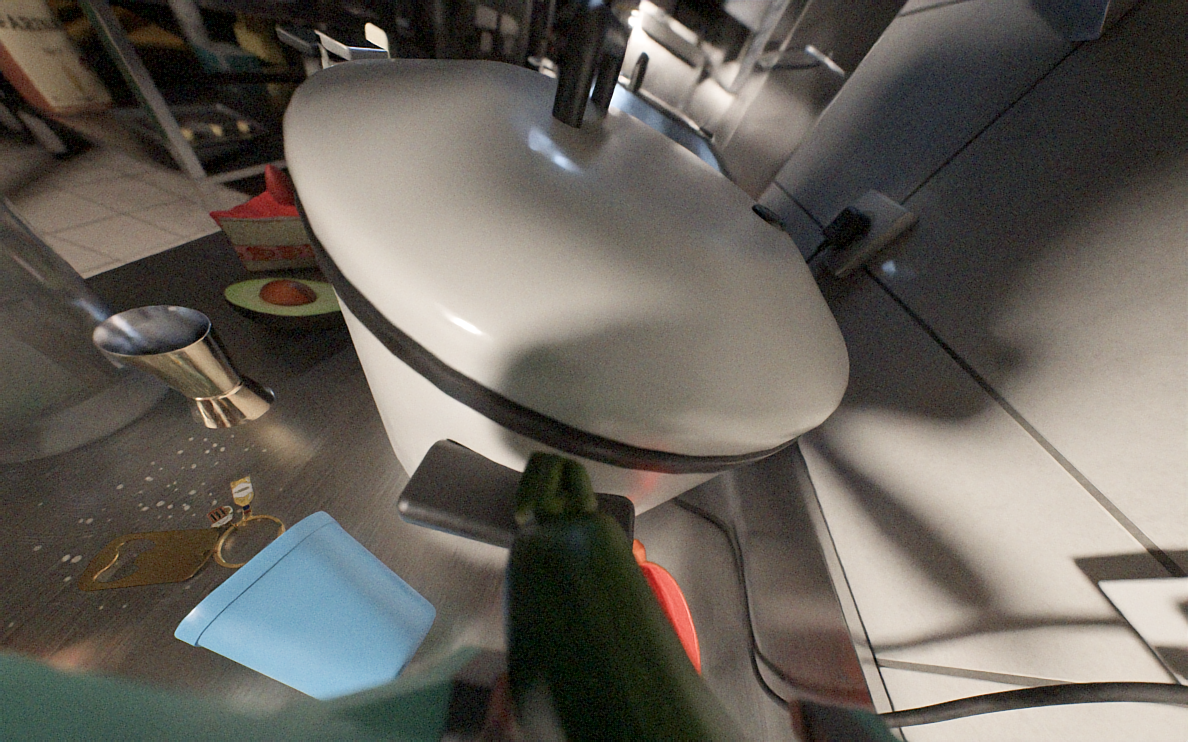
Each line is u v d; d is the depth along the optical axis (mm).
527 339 76
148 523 178
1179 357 153
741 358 100
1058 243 208
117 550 167
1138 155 190
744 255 119
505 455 115
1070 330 189
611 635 51
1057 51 250
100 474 182
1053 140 231
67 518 168
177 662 155
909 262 300
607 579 58
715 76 1811
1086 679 145
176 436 205
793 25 860
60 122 1007
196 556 175
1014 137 256
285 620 142
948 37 356
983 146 276
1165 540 140
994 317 225
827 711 55
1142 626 129
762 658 262
